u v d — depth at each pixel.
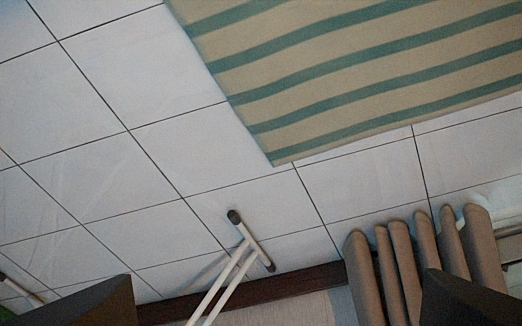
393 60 1.361
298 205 1.781
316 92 1.421
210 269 2.029
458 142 1.619
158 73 1.337
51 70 1.298
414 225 1.835
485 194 1.831
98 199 1.675
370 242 1.985
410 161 1.666
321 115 1.482
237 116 1.467
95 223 1.764
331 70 1.370
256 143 1.550
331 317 1.968
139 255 1.923
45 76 1.309
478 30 1.308
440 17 1.273
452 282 0.085
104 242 1.848
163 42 1.270
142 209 1.729
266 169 1.636
